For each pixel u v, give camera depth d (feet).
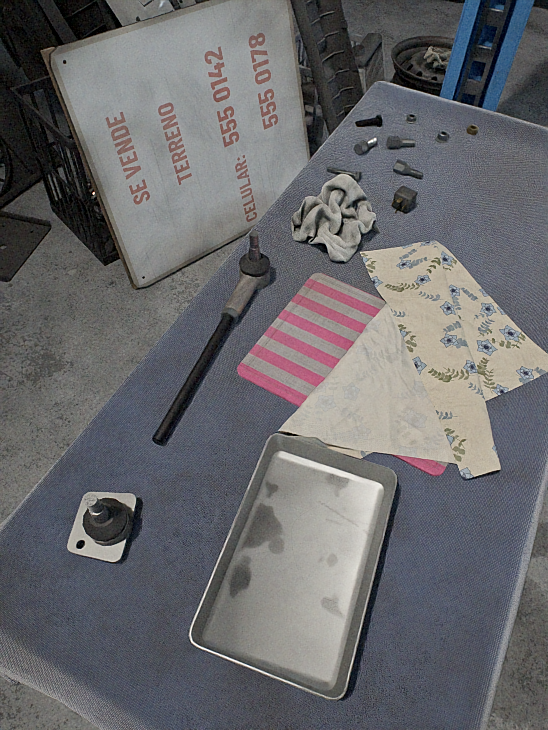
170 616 1.703
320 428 2.048
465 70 5.597
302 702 1.578
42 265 5.820
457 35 5.133
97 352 5.170
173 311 5.496
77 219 6.237
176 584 1.759
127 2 5.932
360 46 6.706
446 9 9.953
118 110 4.736
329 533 1.841
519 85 8.392
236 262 2.581
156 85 4.853
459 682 1.598
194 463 2.009
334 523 1.862
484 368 2.282
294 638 1.650
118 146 4.865
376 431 2.085
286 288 2.538
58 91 4.429
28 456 4.525
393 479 1.880
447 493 1.970
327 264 2.639
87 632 1.655
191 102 5.124
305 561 1.785
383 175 3.070
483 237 2.789
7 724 3.441
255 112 5.599
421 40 7.986
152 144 5.054
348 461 1.928
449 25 9.561
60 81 4.359
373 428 2.091
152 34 4.652
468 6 4.928
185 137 5.231
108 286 5.670
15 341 5.217
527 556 1.879
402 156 3.184
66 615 1.683
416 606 1.742
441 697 1.582
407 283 2.524
